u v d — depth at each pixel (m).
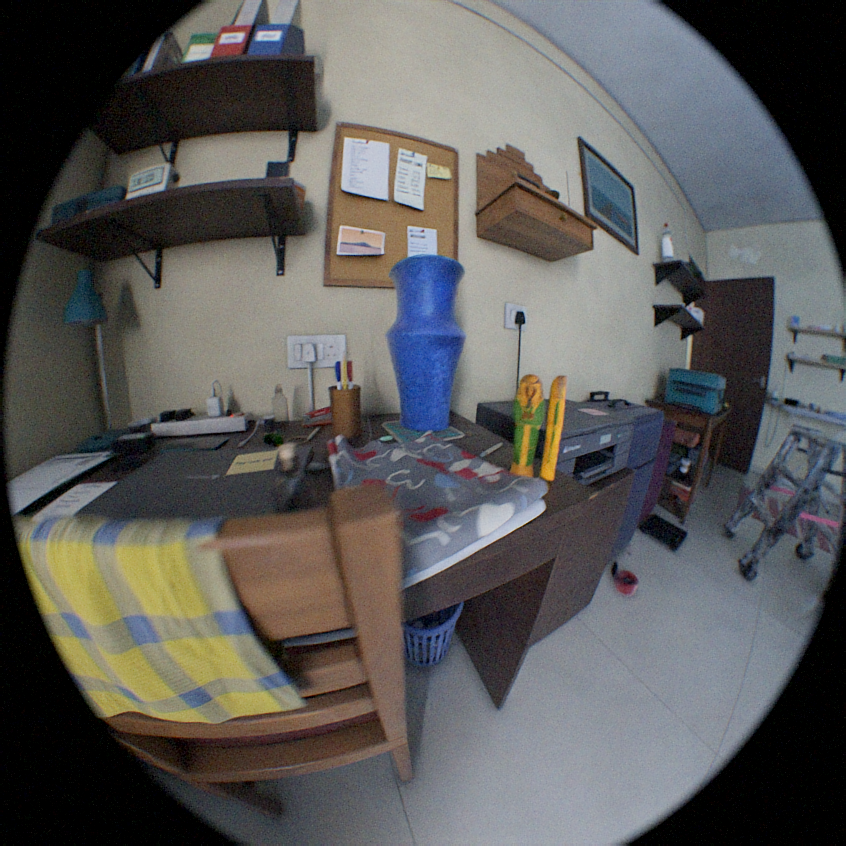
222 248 0.502
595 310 1.083
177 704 0.063
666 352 1.561
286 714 0.137
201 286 0.500
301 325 0.641
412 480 0.304
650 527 1.180
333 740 0.214
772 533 0.549
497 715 0.489
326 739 0.213
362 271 0.664
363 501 0.116
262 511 0.228
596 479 0.593
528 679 0.584
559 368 1.047
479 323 0.850
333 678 0.137
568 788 0.264
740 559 0.683
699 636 0.511
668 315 1.277
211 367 0.558
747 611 0.479
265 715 0.129
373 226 0.644
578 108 0.815
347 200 0.597
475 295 0.823
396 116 0.579
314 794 0.260
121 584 0.056
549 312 0.964
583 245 0.705
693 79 0.465
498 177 0.745
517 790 0.289
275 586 0.098
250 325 0.583
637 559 0.999
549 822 0.201
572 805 0.222
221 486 0.259
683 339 1.666
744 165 0.739
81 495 0.167
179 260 0.453
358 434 0.536
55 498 0.138
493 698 0.529
